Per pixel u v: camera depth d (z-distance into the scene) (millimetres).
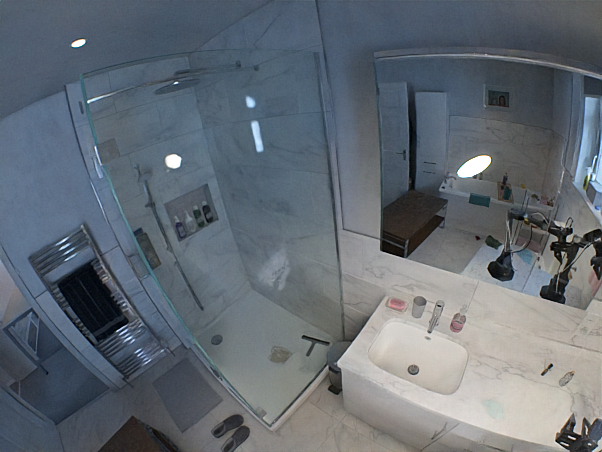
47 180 1004
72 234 1132
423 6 544
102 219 1375
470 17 471
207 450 1145
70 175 1133
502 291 786
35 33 306
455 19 506
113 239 1464
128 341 1616
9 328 1250
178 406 1452
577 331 532
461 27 509
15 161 786
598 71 201
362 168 1034
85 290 1226
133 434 886
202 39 1186
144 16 635
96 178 1209
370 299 1367
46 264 994
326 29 807
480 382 684
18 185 834
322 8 762
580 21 216
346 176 1111
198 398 1532
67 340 1170
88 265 1241
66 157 1083
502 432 466
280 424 1316
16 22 192
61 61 600
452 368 906
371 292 1335
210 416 1398
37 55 424
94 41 621
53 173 1031
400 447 1049
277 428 1300
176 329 1883
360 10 683
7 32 192
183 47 1223
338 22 761
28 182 892
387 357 1070
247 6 865
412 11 577
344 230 1262
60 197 1101
